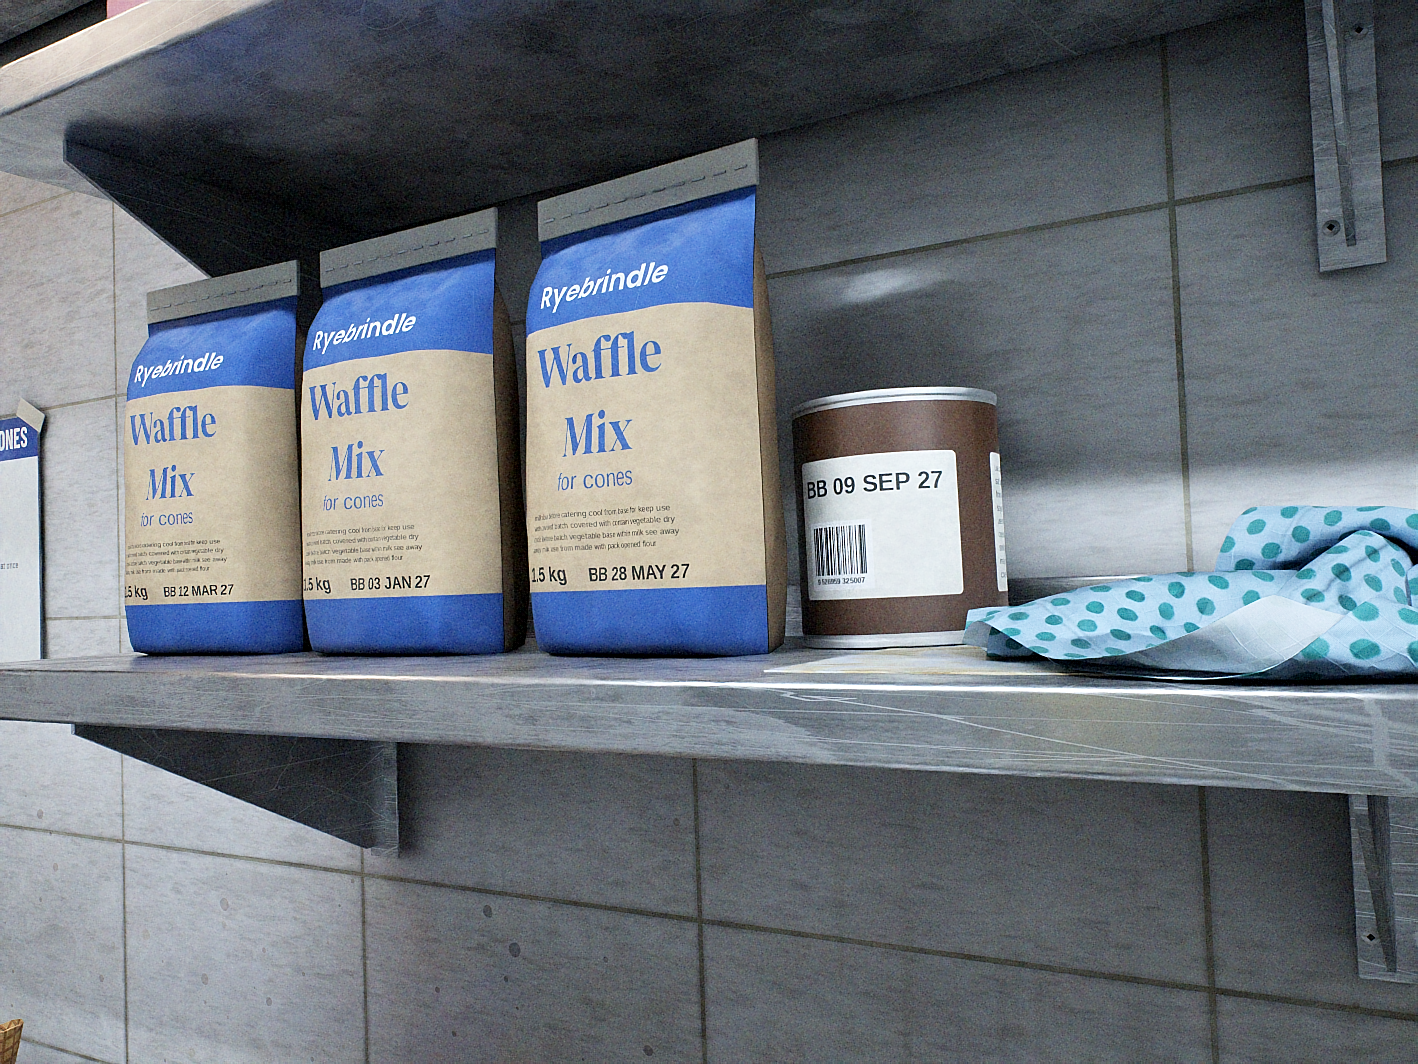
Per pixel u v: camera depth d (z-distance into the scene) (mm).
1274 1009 580
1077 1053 627
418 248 656
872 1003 687
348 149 714
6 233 1167
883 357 690
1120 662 356
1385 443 559
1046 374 641
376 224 862
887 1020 682
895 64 622
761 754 400
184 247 748
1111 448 623
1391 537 418
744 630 531
